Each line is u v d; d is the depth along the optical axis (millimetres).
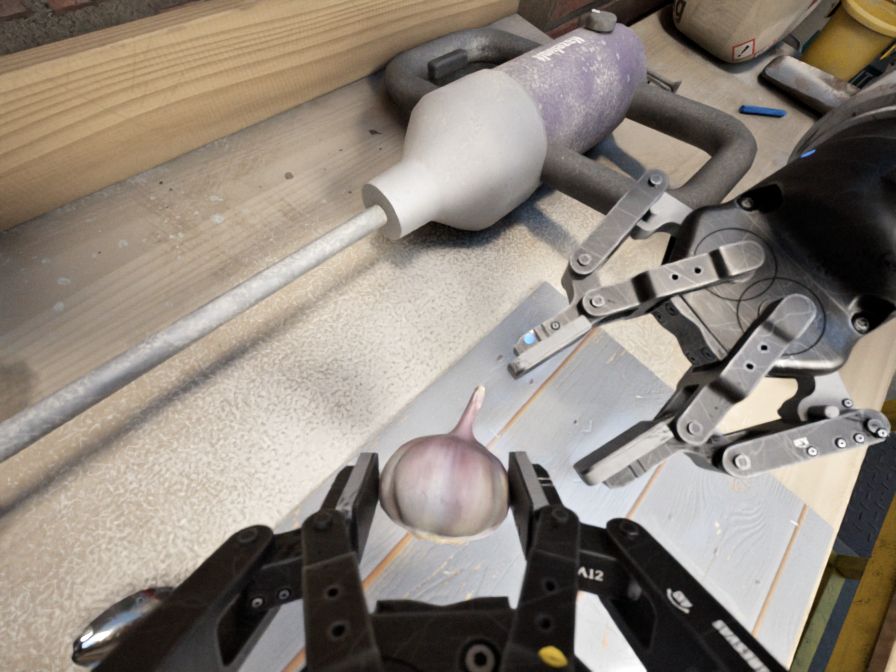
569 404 260
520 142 241
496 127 229
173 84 260
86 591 183
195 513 203
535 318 284
